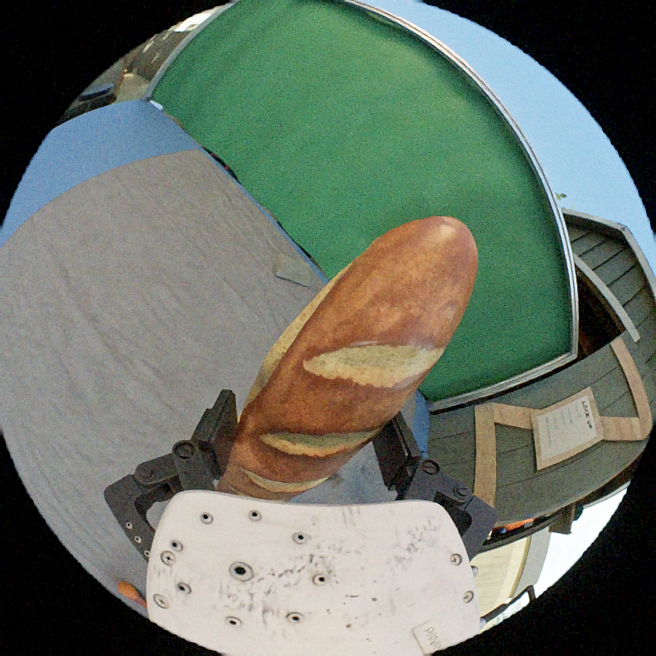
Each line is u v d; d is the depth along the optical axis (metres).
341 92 0.328
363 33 0.166
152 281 0.306
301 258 0.635
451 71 0.195
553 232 0.354
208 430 0.082
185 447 0.073
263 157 0.495
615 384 0.293
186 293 0.351
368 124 0.385
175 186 0.385
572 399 0.479
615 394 0.273
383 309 0.072
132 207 0.292
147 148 0.328
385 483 0.100
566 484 0.287
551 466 0.402
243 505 0.052
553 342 0.536
